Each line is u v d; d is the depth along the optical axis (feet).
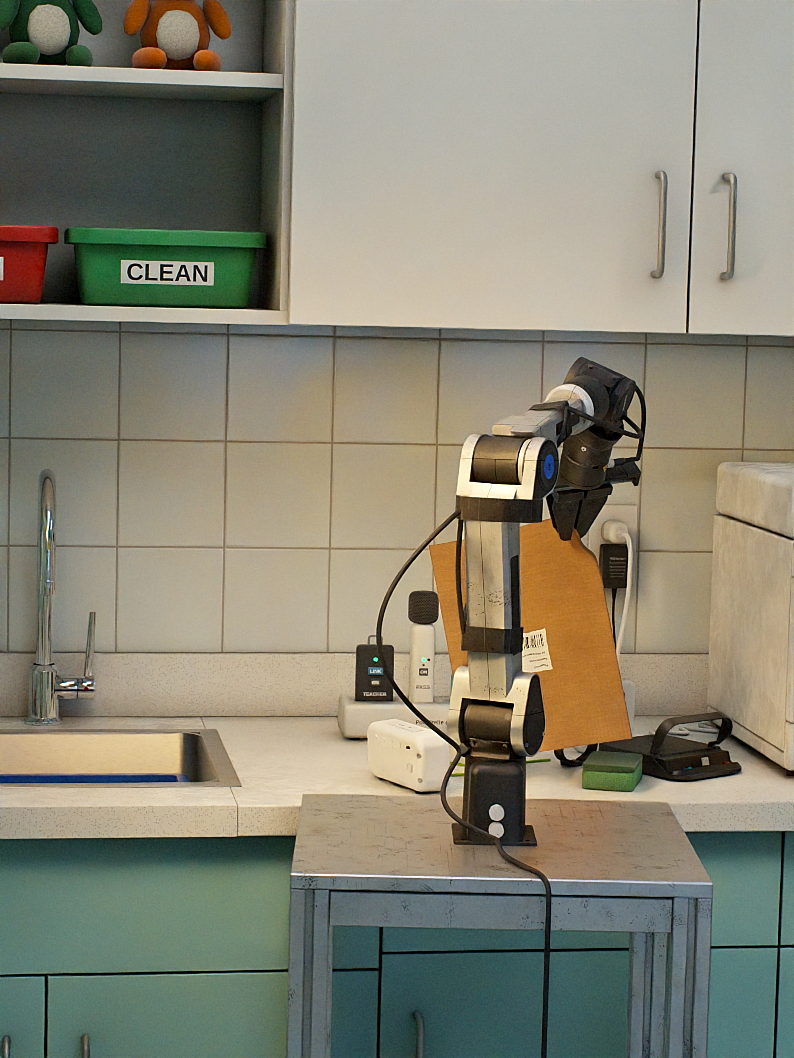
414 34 10.455
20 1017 9.755
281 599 11.653
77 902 9.744
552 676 10.234
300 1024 8.419
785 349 11.904
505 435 8.993
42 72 10.340
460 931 9.993
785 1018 10.242
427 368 11.648
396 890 8.379
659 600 11.933
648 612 11.931
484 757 8.924
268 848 9.838
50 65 10.343
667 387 11.834
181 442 11.508
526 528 10.182
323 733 11.279
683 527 11.915
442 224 10.553
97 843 9.732
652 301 10.726
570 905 8.394
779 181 10.758
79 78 10.365
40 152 11.272
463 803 9.002
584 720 10.203
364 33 10.422
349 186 10.477
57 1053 9.792
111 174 11.330
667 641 11.960
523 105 10.555
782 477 10.656
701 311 10.764
